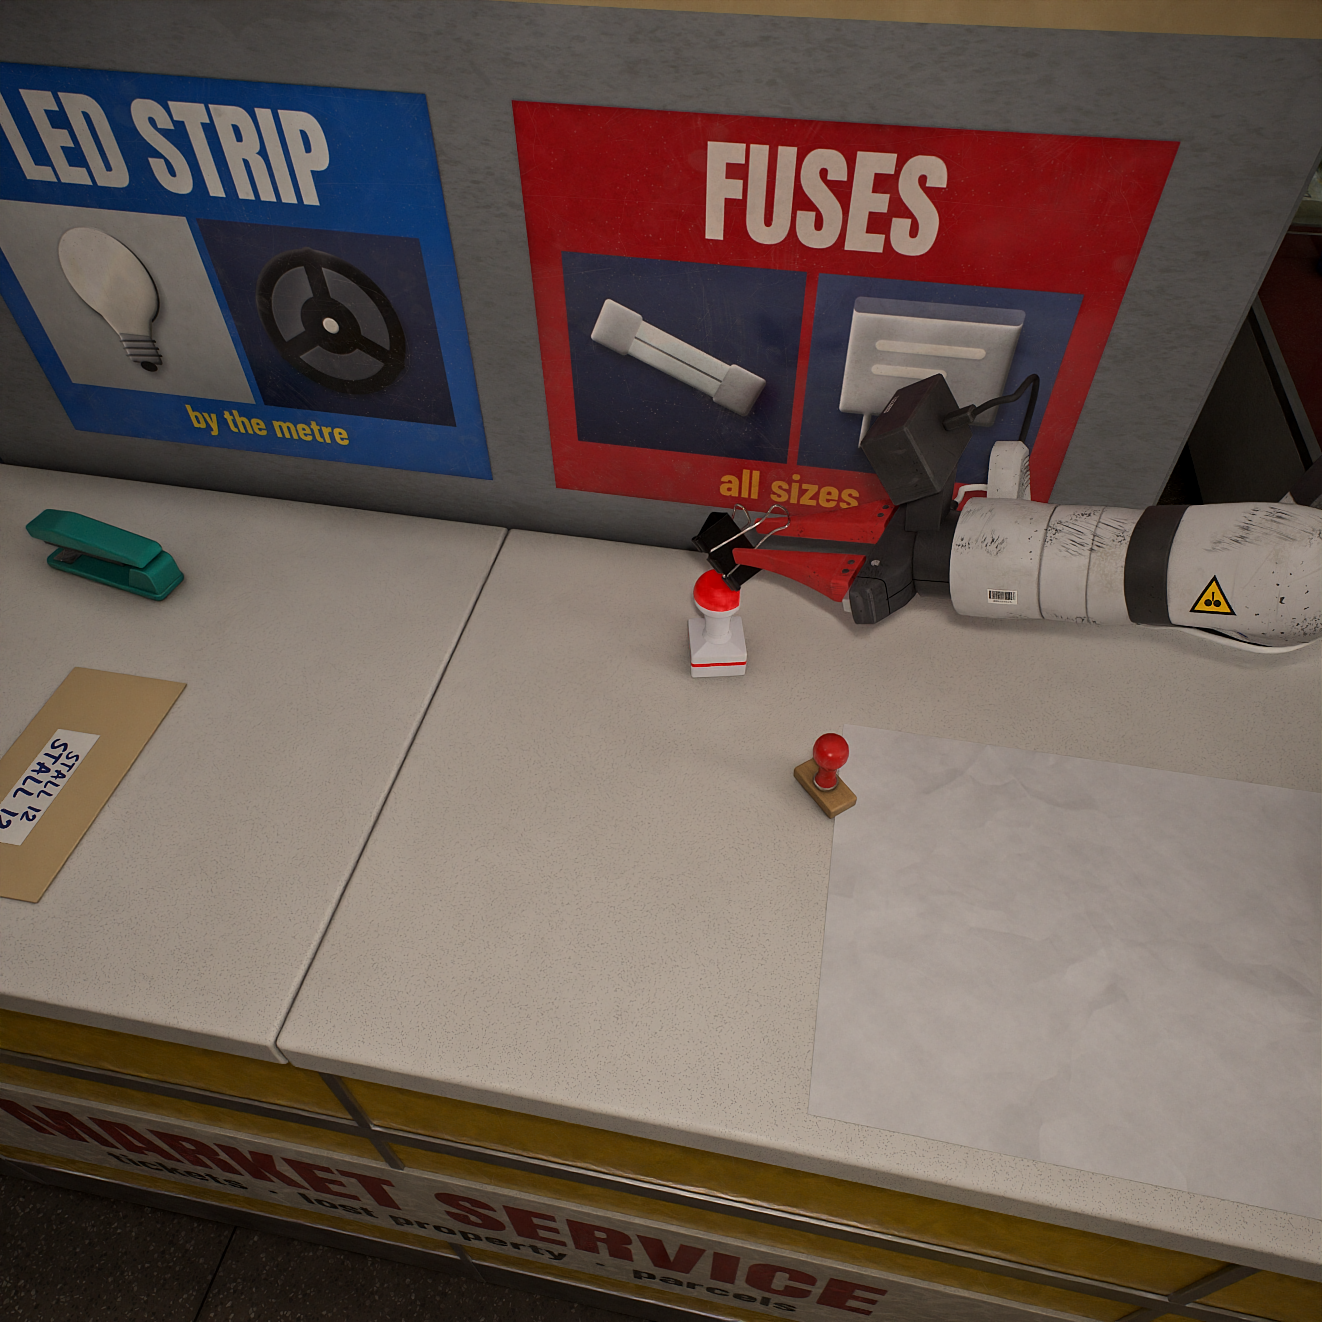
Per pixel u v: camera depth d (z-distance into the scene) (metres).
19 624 0.850
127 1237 1.383
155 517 0.944
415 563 0.899
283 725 0.775
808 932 0.655
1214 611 0.517
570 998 0.626
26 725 0.777
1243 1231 0.539
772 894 0.674
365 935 0.656
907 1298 0.856
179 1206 1.271
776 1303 0.984
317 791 0.733
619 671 0.810
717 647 0.789
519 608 0.859
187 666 0.817
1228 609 0.512
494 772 0.743
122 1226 1.392
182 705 0.789
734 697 0.790
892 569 0.613
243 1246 1.374
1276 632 0.507
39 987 0.635
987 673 0.805
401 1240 1.162
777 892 0.675
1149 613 0.544
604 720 0.776
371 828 0.714
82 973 0.641
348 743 0.763
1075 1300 0.767
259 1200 1.143
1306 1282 0.622
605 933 0.656
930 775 0.738
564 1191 0.830
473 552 0.908
